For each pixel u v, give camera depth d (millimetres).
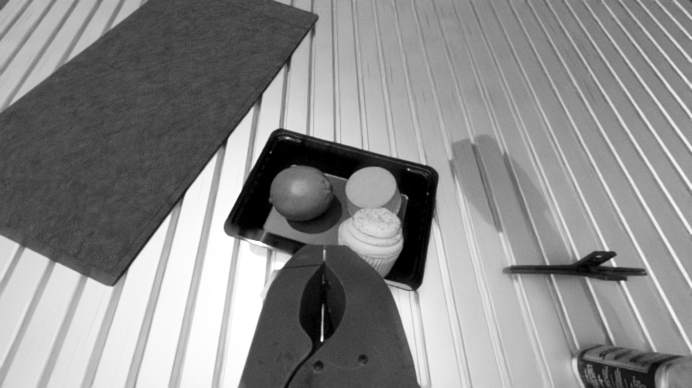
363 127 383
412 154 351
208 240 292
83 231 288
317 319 159
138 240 285
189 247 288
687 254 304
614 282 296
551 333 263
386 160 294
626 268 273
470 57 449
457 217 314
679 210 328
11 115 351
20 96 371
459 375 245
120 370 239
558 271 268
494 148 360
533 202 326
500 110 390
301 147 313
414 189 310
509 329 264
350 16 477
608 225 316
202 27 443
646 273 274
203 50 419
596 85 425
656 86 423
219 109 368
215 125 356
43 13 452
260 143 350
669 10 517
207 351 247
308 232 299
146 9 458
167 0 471
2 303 259
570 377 248
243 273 278
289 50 426
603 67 439
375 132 365
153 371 239
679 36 482
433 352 253
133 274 274
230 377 239
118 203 303
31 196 303
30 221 290
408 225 294
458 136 367
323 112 377
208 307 263
